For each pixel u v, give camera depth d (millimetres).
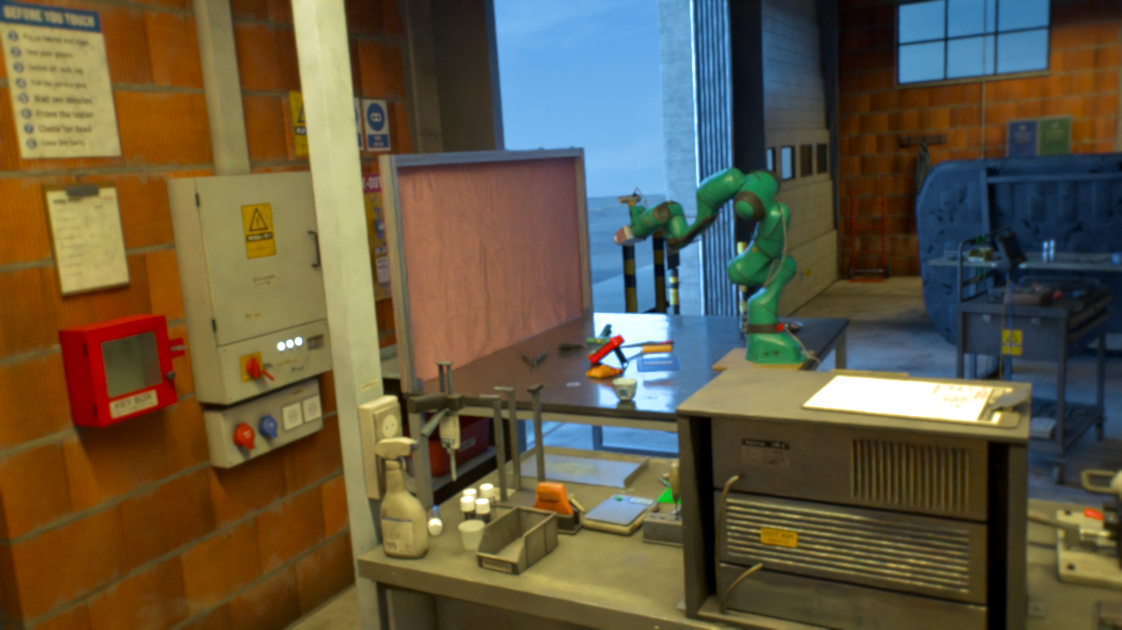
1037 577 1671
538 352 3738
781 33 9052
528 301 4064
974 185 6010
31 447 2535
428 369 3375
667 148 7314
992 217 6015
